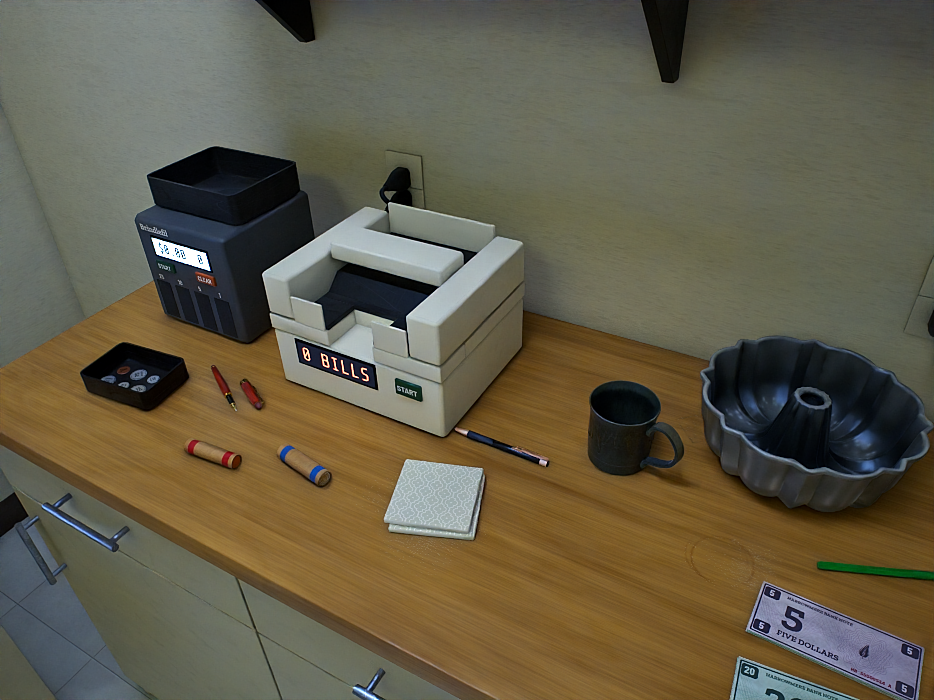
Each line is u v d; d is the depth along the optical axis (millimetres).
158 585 1031
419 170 1137
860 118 792
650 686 650
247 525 819
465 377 931
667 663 668
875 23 737
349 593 741
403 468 867
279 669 960
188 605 1010
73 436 952
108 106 1452
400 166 1151
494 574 756
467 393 951
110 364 1061
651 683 652
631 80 899
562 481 865
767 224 911
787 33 784
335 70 1119
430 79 1044
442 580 752
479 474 856
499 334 994
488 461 896
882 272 870
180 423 969
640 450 846
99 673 1616
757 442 885
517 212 1093
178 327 1167
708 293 1005
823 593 724
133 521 935
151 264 1128
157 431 957
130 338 1144
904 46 735
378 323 871
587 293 1109
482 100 1020
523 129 1012
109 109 1455
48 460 921
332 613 723
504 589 741
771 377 960
